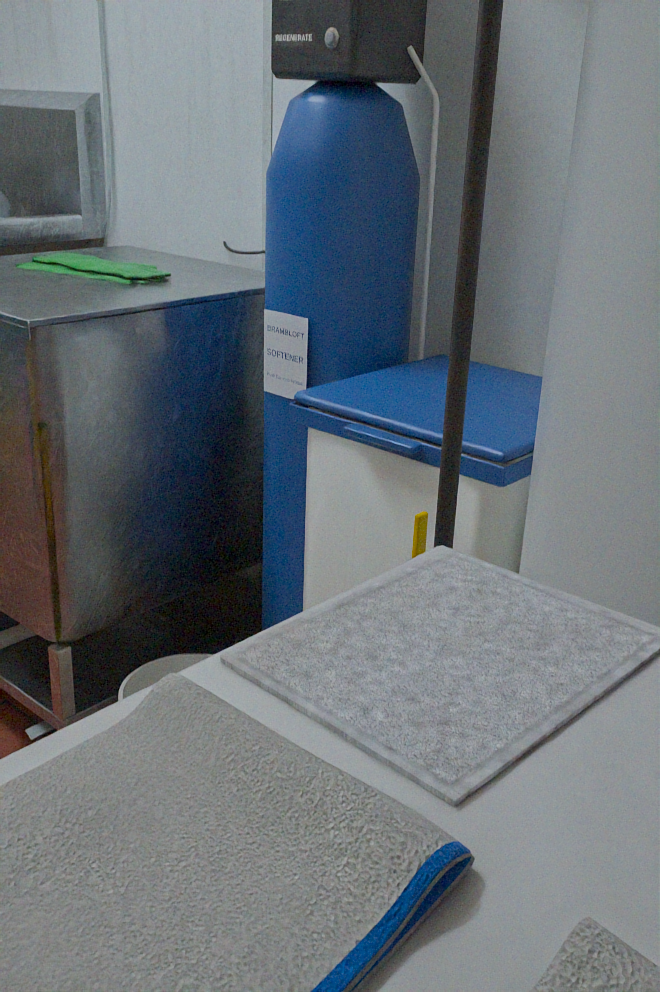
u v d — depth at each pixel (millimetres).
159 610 2118
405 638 663
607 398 825
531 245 1596
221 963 400
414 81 1550
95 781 494
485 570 765
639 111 755
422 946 427
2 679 1857
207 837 468
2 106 2382
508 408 1377
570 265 881
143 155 2188
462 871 464
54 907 426
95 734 559
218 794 493
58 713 1734
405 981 410
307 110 1501
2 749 1914
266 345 1645
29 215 2426
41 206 2381
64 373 1537
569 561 904
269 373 1657
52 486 1591
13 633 1938
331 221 1511
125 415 1649
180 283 1800
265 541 1806
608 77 798
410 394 1428
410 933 430
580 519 880
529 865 474
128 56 2137
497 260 1646
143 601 1798
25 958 398
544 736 568
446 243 1706
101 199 2307
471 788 520
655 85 735
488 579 751
